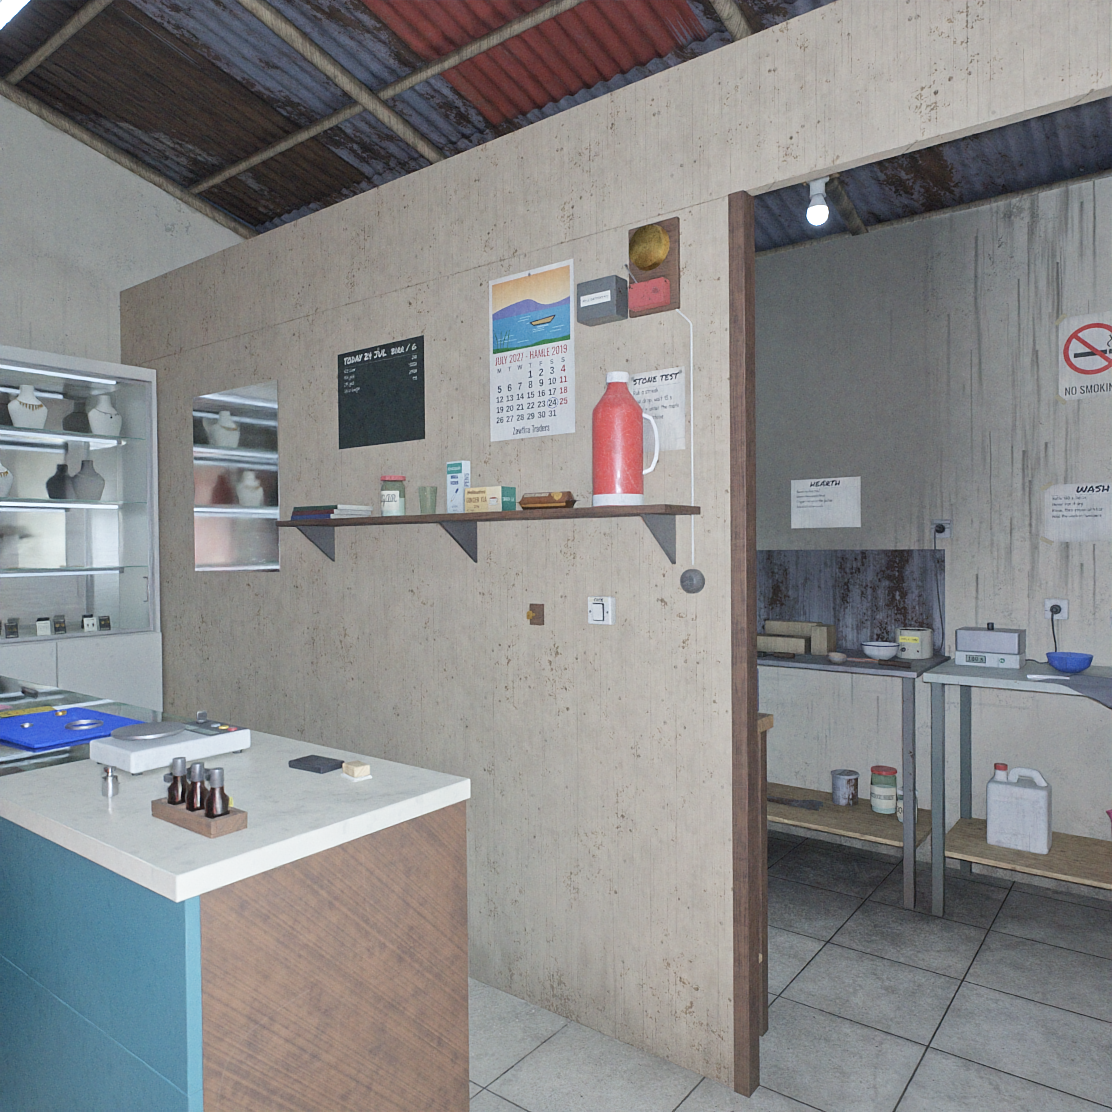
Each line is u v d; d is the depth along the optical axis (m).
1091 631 2.997
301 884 1.044
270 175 3.858
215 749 1.419
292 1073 1.034
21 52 3.253
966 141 3.033
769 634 3.520
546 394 2.272
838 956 2.595
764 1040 2.160
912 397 3.354
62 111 3.581
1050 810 2.901
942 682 2.820
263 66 3.149
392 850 1.163
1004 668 2.938
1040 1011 2.281
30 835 1.179
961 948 2.639
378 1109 1.143
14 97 3.360
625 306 2.099
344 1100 1.098
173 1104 0.947
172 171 3.940
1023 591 3.126
